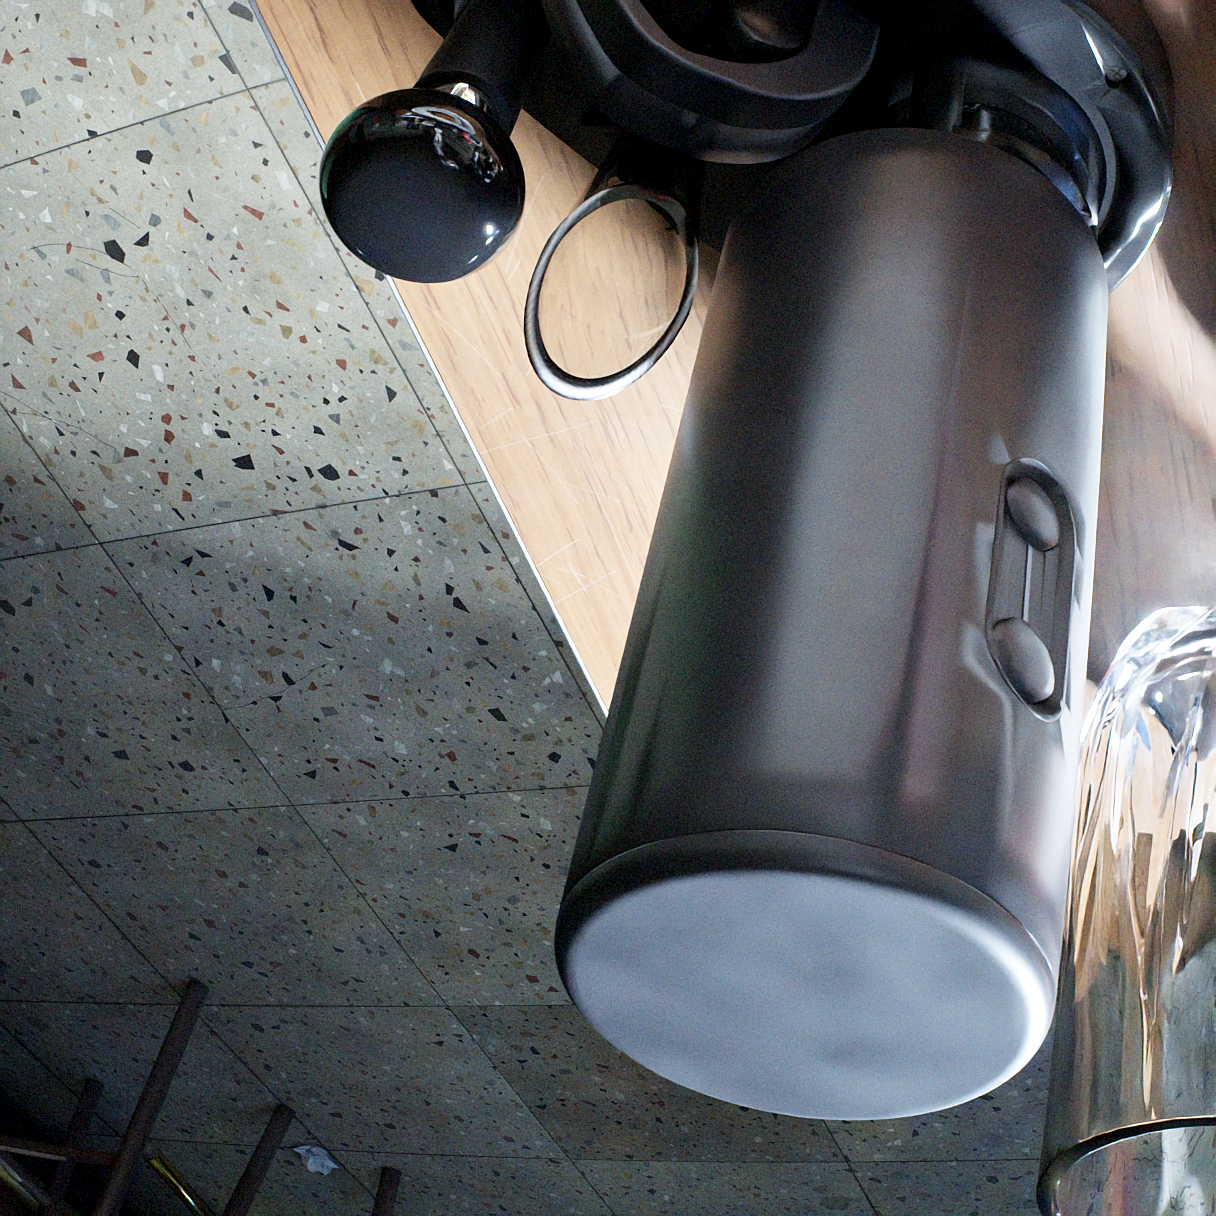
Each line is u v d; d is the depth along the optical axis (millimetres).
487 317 420
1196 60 331
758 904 197
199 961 2266
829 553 219
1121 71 314
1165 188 328
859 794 195
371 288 1396
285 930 2154
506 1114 2394
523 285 410
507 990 2142
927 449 231
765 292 264
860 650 208
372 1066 2375
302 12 367
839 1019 211
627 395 428
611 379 294
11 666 1878
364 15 365
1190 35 328
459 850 1942
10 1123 2789
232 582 1694
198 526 1646
